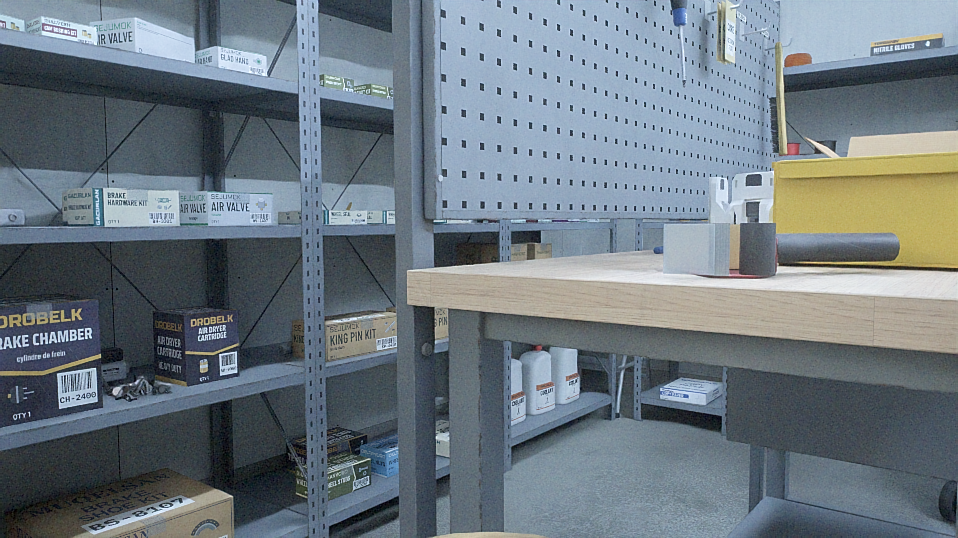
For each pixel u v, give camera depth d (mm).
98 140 1981
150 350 2121
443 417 3090
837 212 860
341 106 2318
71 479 1958
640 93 1305
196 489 1867
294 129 2501
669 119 1412
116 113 2017
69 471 1954
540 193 1054
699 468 2789
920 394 1334
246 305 2375
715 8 1587
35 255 1867
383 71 2829
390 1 2498
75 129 1933
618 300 697
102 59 1520
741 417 1537
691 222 3240
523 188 1019
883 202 830
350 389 2755
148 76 1826
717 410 3217
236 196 1844
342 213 2131
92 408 1580
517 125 1001
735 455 2940
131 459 2088
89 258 1974
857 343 573
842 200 856
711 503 2444
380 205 2844
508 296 777
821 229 872
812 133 3353
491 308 791
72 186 1932
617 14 1223
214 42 2197
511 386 2942
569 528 2252
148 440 2127
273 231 1878
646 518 2324
